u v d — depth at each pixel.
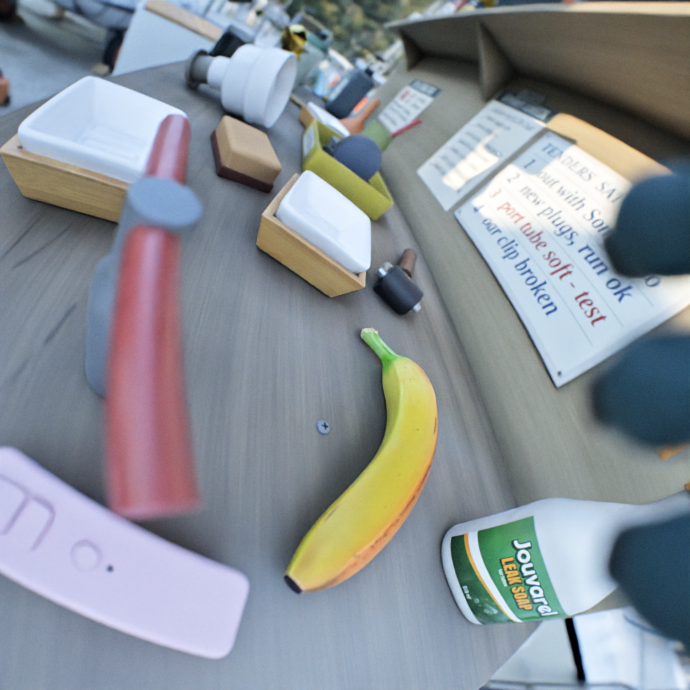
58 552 0.057
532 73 0.444
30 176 0.104
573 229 0.338
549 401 0.318
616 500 0.222
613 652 0.885
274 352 0.195
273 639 0.099
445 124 0.662
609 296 0.283
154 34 0.926
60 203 0.129
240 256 0.222
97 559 0.062
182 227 0.067
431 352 0.353
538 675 0.806
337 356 0.235
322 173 0.406
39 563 0.052
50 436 0.088
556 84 0.404
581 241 0.326
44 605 0.058
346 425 0.202
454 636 0.152
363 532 0.124
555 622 0.860
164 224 0.063
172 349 0.052
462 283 0.483
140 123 0.175
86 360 0.103
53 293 0.114
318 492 0.159
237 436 0.147
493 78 0.515
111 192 0.131
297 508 0.146
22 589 0.056
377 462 0.163
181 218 0.067
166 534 0.100
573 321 0.313
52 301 0.112
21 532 0.051
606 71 0.260
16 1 1.001
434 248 0.562
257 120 0.364
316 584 0.107
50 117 0.104
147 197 0.062
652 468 0.205
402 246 0.512
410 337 0.336
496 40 0.438
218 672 0.078
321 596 0.124
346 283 0.246
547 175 0.388
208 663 0.078
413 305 0.324
